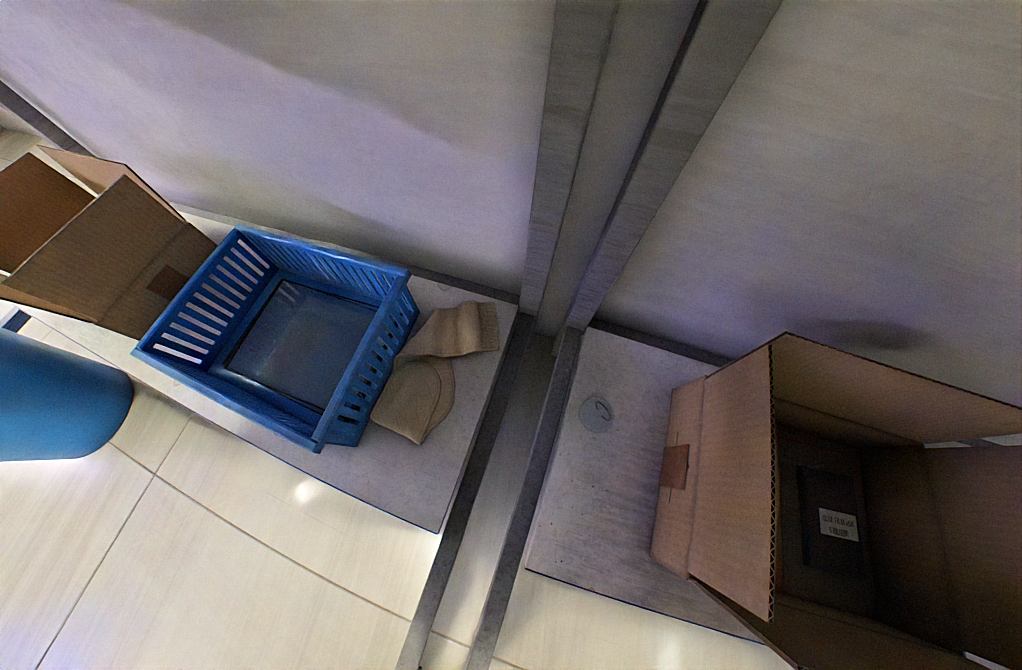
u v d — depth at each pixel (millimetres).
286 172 385
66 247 293
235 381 380
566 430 356
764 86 155
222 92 288
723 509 211
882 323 265
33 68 336
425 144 280
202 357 375
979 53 108
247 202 497
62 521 429
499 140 253
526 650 373
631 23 153
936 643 207
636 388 376
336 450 346
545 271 337
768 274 272
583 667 362
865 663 143
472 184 309
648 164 188
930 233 181
